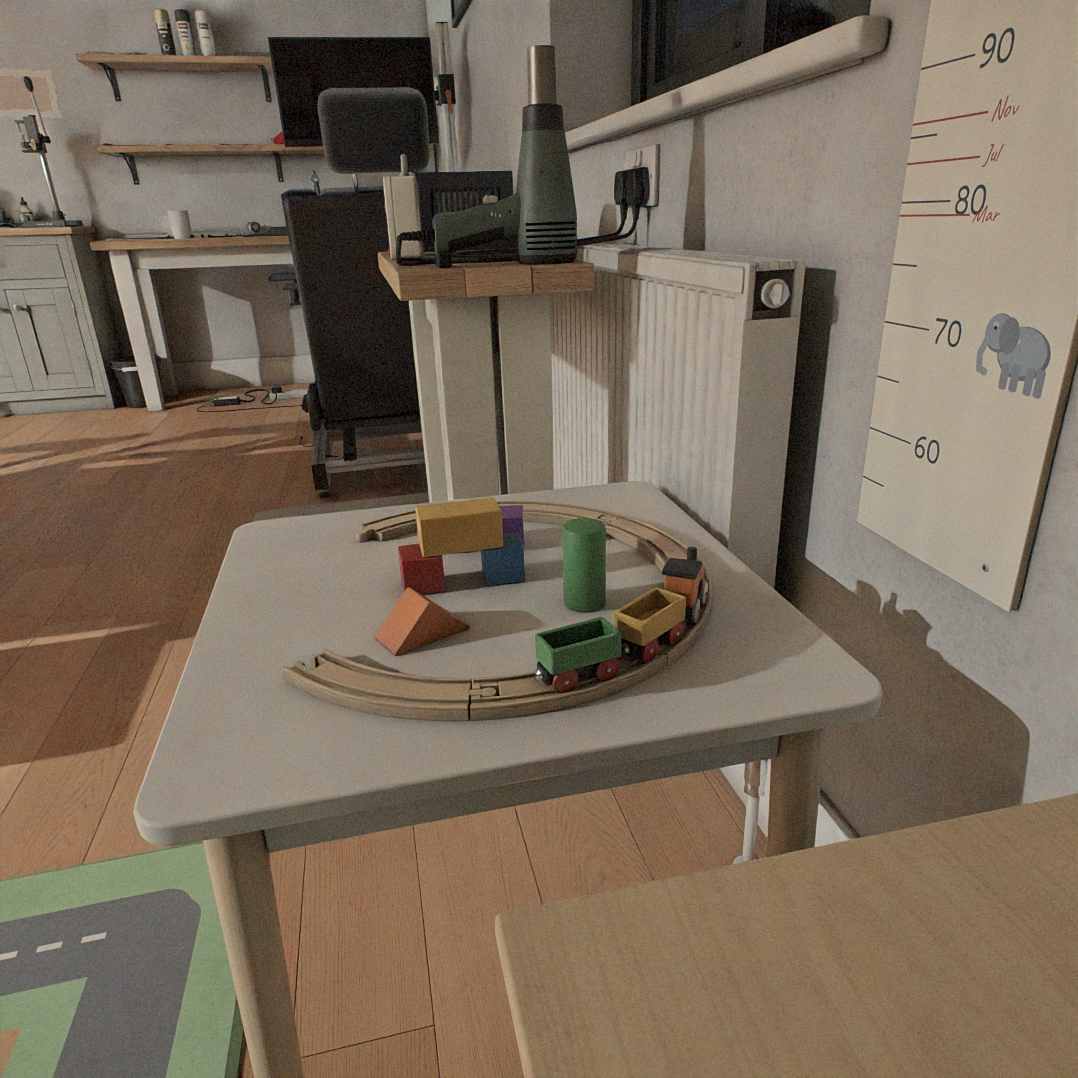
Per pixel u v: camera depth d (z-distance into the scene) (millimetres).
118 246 3304
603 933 430
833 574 865
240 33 3554
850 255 772
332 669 619
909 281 681
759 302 862
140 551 2077
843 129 761
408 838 1088
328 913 976
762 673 616
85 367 3610
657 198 1223
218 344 4009
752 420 836
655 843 1065
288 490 2507
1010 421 592
